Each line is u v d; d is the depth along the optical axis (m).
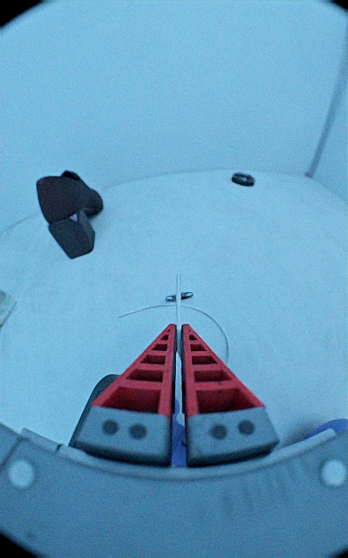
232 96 0.260
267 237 0.256
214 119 0.314
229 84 0.230
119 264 0.220
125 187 0.377
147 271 0.213
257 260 0.225
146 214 0.292
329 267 0.221
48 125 0.192
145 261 0.223
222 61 0.173
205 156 0.408
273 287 0.198
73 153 0.278
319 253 0.239
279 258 0.228
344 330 0.157
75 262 0.224
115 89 0.191
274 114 0.310
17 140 0.174
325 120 0.312
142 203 0.318
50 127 0.198
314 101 0.253
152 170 0.402
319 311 0.176
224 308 0.182
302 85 0.211
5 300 0.174
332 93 0.209
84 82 0.150
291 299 0.188
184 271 0.213
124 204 0.320
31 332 0.155
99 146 0.293
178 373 0.143
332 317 0.169
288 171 0.511
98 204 0.281
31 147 0.209
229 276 0.208
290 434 0.099
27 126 0.164
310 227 0.285
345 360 0.134
